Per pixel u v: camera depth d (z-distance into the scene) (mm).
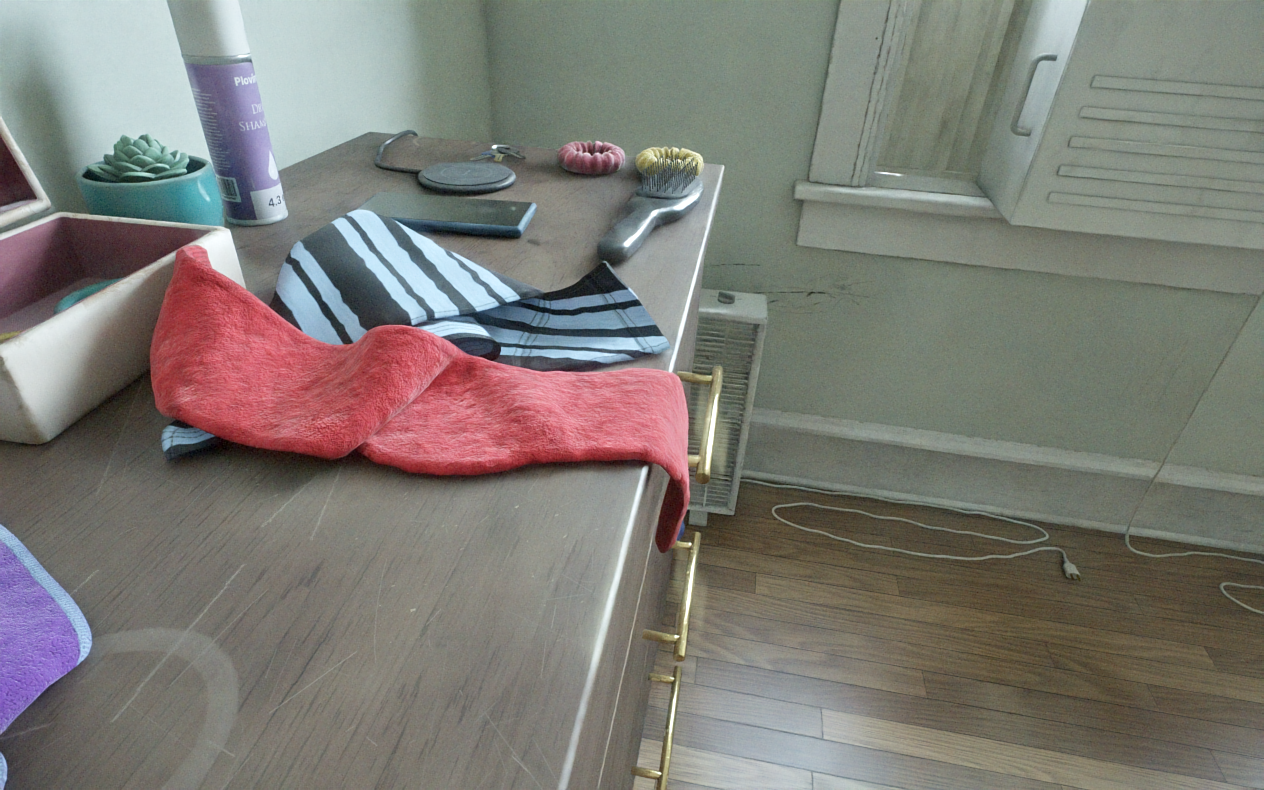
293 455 334
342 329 391
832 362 1501
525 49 1269
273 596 263
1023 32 1190
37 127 496
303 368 368
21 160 431
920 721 1166
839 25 1146
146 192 464
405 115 1013
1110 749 1140
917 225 1298
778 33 1185
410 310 394
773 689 1203
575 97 1299
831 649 1279
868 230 1319
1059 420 1481
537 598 268
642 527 501
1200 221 1079
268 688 231
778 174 1310
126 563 273
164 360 349
